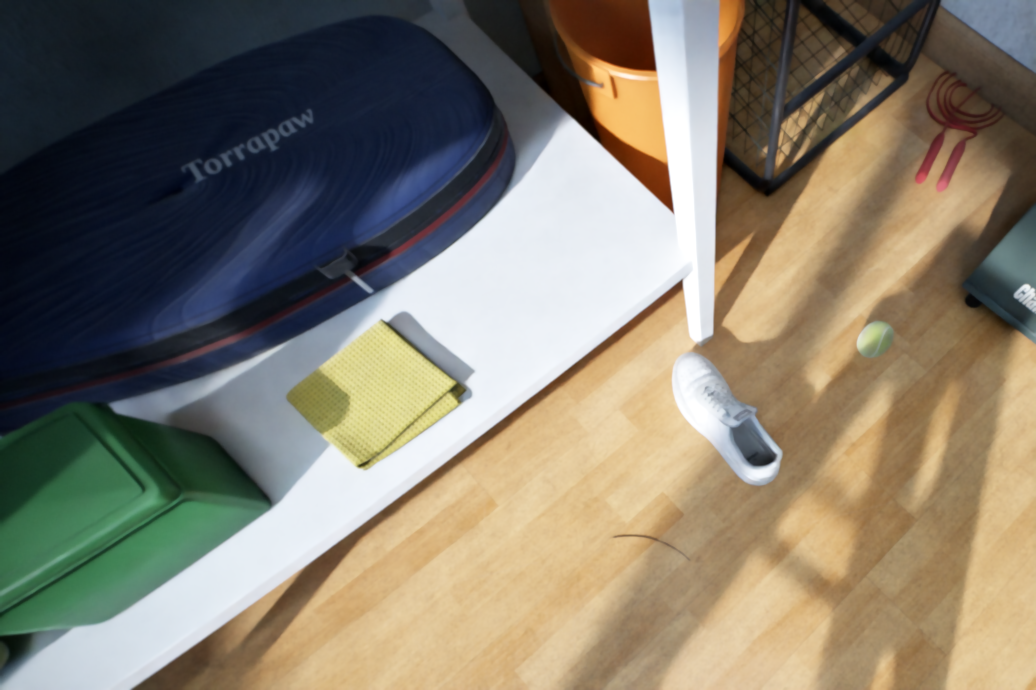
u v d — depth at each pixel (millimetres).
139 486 331
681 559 604
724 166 778
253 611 574
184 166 414
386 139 434
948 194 774
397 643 568
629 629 579
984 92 820
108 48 478
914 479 643
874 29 800
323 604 578
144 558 360
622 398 663
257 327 418
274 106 437
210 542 389
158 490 332
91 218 400
